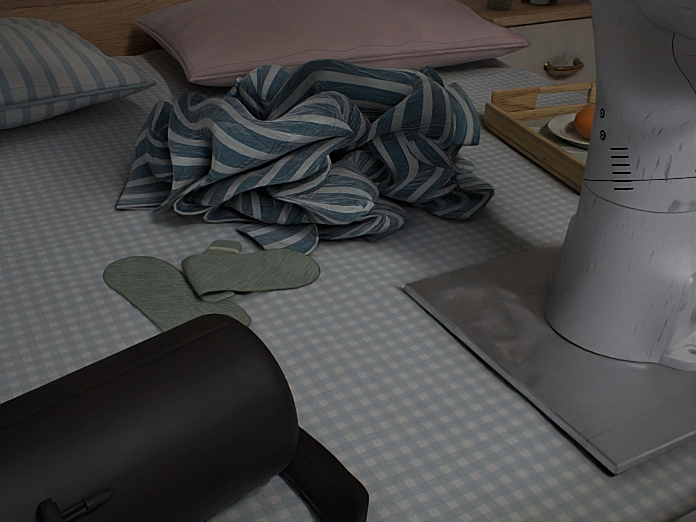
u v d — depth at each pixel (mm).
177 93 1418
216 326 560
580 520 584
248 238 945
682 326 728
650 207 676
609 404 676
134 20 1672
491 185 1104
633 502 601
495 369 728
